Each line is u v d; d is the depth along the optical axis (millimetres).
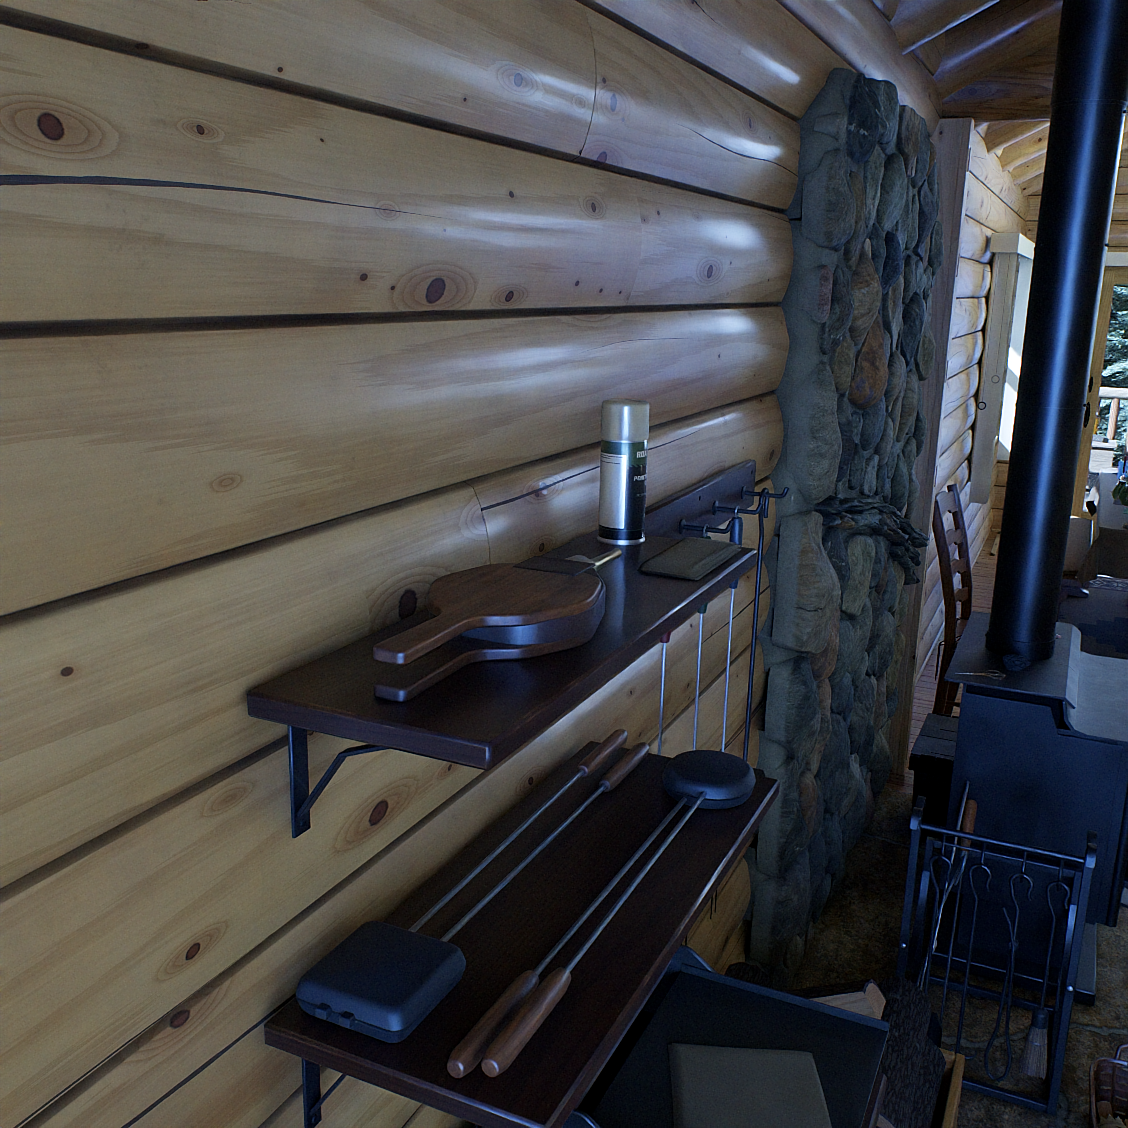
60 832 750
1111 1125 2376
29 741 705
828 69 2338
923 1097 2110
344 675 910
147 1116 853
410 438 1065
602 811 1337
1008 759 2802
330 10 886
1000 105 3714
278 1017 953
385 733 819
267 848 944
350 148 936
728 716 2253
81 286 713
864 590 2954
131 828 827
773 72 1994
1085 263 2714
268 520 909
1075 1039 2746
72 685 736
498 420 1220
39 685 714
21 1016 730
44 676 718
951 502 4642
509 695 874
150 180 738
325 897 1071
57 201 676
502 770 1373
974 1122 2465
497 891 1135
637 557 1322
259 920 957
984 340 6212
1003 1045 2720
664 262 1620
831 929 3196
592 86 1329
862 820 3480
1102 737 2677
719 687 2212
